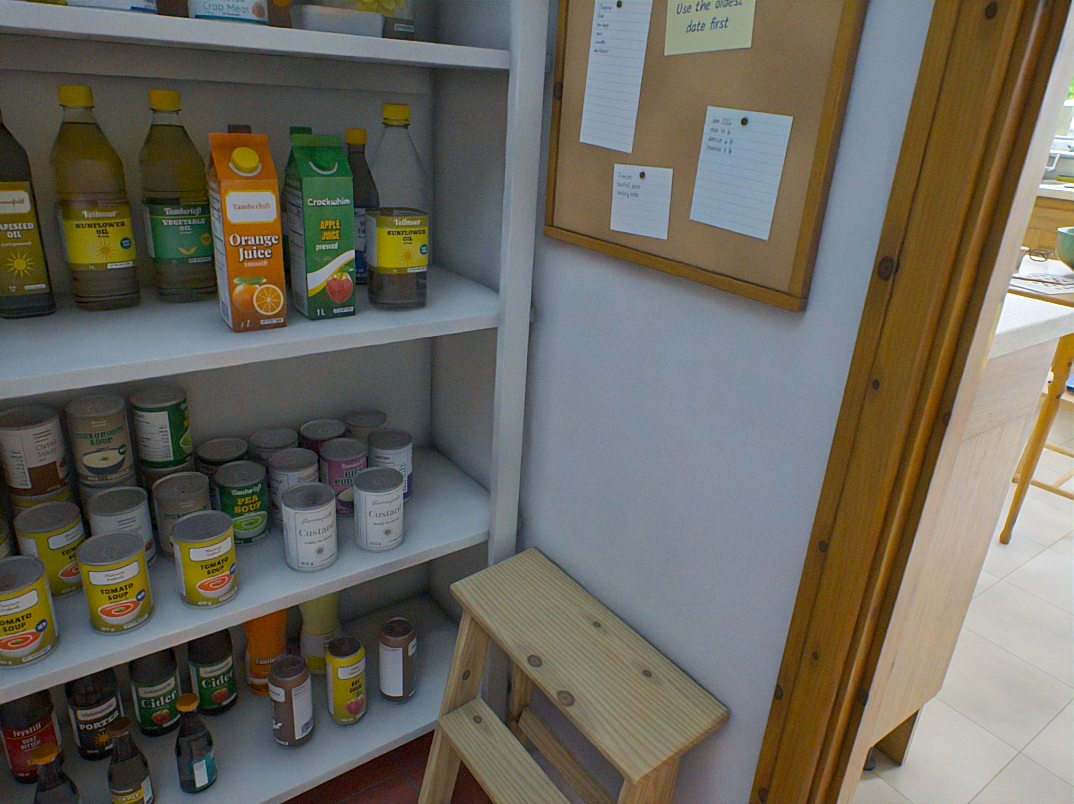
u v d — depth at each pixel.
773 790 0.901
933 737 1.544
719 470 0.903
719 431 0.892
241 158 0.884
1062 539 2.316
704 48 0.797
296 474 1.168
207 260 1.043
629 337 0.990
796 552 0.832
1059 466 2.809
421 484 1.367
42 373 0.785
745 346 0.839
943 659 1.394
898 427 0.694
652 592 1.043
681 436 0.944
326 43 0.838
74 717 1.167
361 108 1.215
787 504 0.830
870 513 0.732
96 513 1.018
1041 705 1.649
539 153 1.029
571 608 1.127
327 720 1.308
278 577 1.090
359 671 1.267
